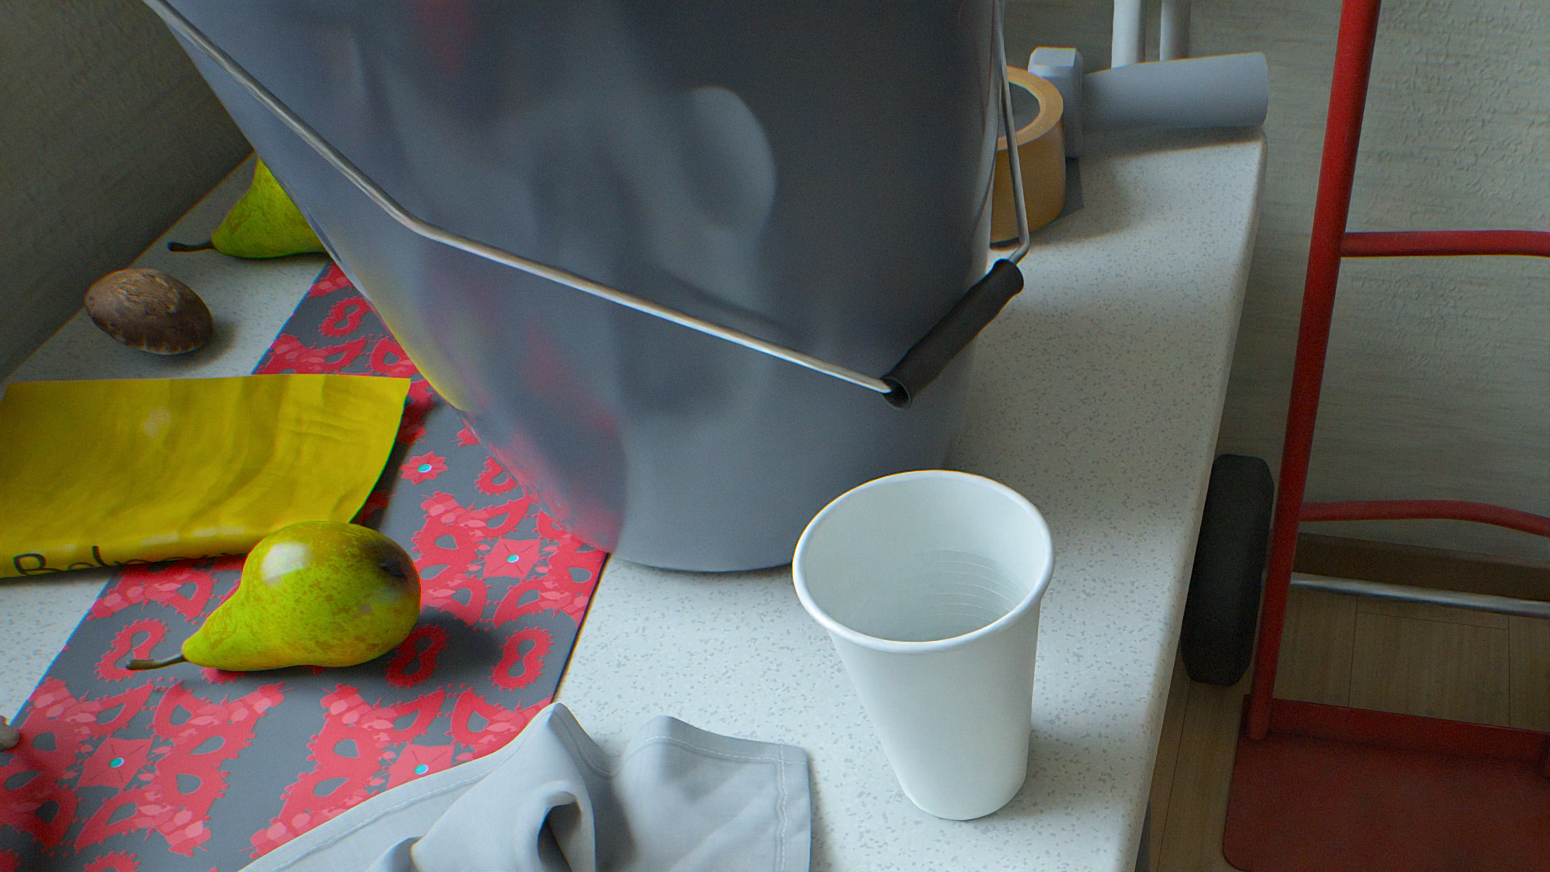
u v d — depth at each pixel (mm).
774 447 457
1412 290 1260
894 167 395
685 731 452
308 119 345
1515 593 1556
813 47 346
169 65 715
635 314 392
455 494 556
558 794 403
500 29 313
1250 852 1340
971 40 396
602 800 457
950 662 371
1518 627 1540
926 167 407
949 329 454
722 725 485
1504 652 1516
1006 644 379
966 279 472
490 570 530
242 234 641
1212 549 1275
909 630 444
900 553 420
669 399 424
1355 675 1492
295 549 452
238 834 452
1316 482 1479
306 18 315
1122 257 671
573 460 455
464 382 434
